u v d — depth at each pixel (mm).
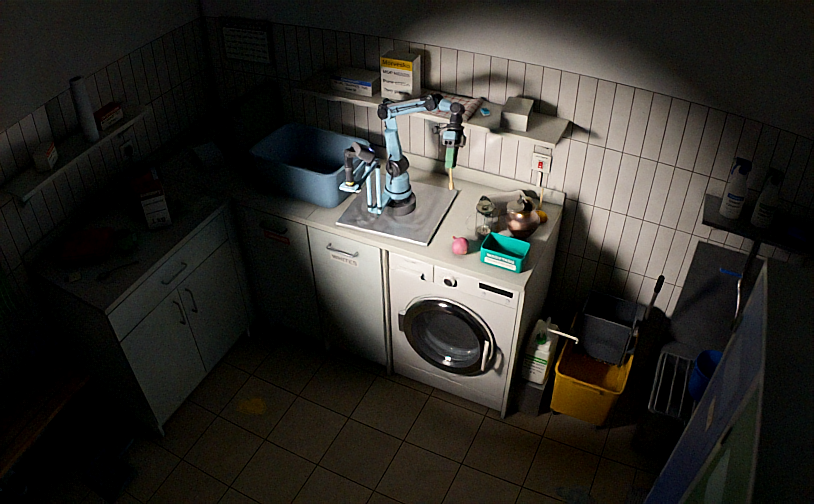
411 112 2401
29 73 2186
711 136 2271
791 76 1961
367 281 2779
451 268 2489
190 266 2721
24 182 2226
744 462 824
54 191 2521
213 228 2804
